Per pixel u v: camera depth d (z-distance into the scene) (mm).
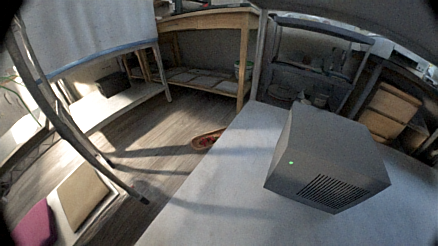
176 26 893
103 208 363
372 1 169
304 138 298
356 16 347
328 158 248
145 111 1267
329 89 1067
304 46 1068
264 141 634
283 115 812
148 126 1076
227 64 1613
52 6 217
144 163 781
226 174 497
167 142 932
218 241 319
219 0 1117
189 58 1821
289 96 1099
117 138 952
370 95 635
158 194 632
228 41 1405
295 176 326
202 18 772
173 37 1691
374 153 248
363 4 214
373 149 259
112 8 514
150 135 987
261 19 591
